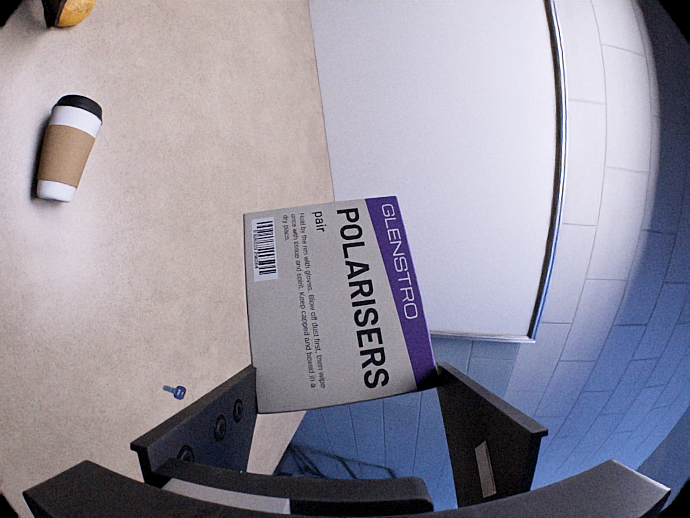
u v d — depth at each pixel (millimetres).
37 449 172
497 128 729
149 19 289
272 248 129
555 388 1076
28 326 199
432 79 731
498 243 875
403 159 869
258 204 609
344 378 111
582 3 464
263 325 117
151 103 337
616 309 834
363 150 898
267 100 603
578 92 618
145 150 343
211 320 490
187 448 54
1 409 141
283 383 110
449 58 686
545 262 840
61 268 243
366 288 124
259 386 109
